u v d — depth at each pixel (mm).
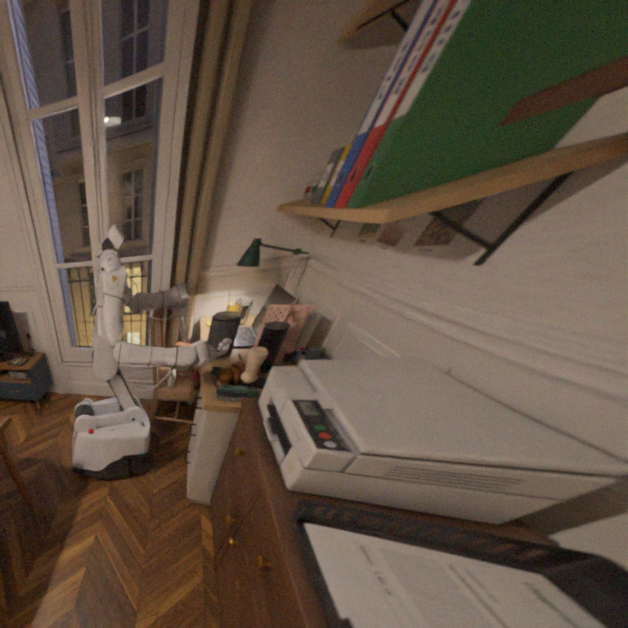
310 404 674
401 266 947
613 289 569
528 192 705
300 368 814
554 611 467
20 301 2253
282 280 1656
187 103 1292
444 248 830
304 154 1361
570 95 479
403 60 759
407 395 626
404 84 727
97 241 1808
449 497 549
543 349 596
